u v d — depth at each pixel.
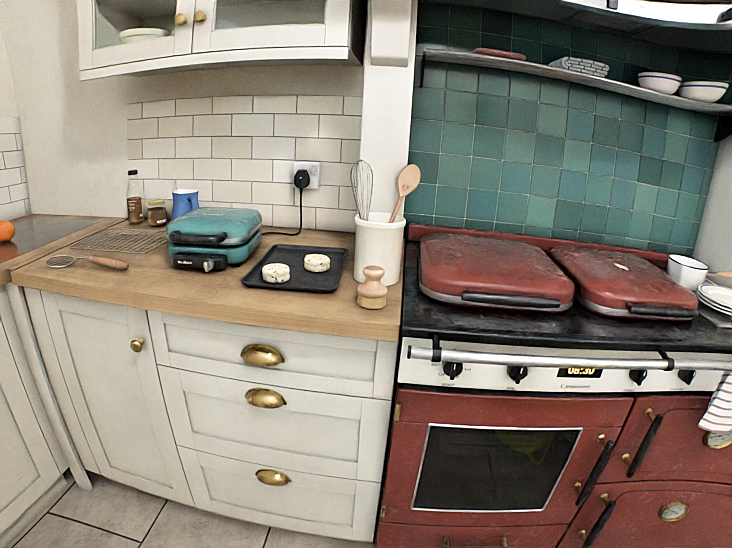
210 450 1.011
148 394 0.972
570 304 0.853
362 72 1.212
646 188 1.203
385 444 0.927
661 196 1.202
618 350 0.728
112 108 1.325
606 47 1.068
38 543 0.998
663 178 1.180
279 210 1.384
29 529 1.034
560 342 0.735
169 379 0.941
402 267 1.087
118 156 1.388
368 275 0.823
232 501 1.094
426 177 1.293
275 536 1.179
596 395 0.803
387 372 0.857
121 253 1.066
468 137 1.235
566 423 0.806
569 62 0.975
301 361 0.882
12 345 0.943
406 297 0.898
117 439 1.078
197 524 1.173
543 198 1.268
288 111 1.269
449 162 1.269
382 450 0.935
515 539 0.962
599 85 1.072
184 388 0.944
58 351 0.979
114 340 0.937
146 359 0.931
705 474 0.827
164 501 1.239
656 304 0.806
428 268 0.903
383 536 0.996
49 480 1.066
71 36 1.238
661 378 0.762
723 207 1.090
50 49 1.262
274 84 1.251
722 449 0.790
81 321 0.935
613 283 0.853
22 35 1.253
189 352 0.913
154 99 1.302
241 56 0.925
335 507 1.042
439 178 1.289
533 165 1.237
